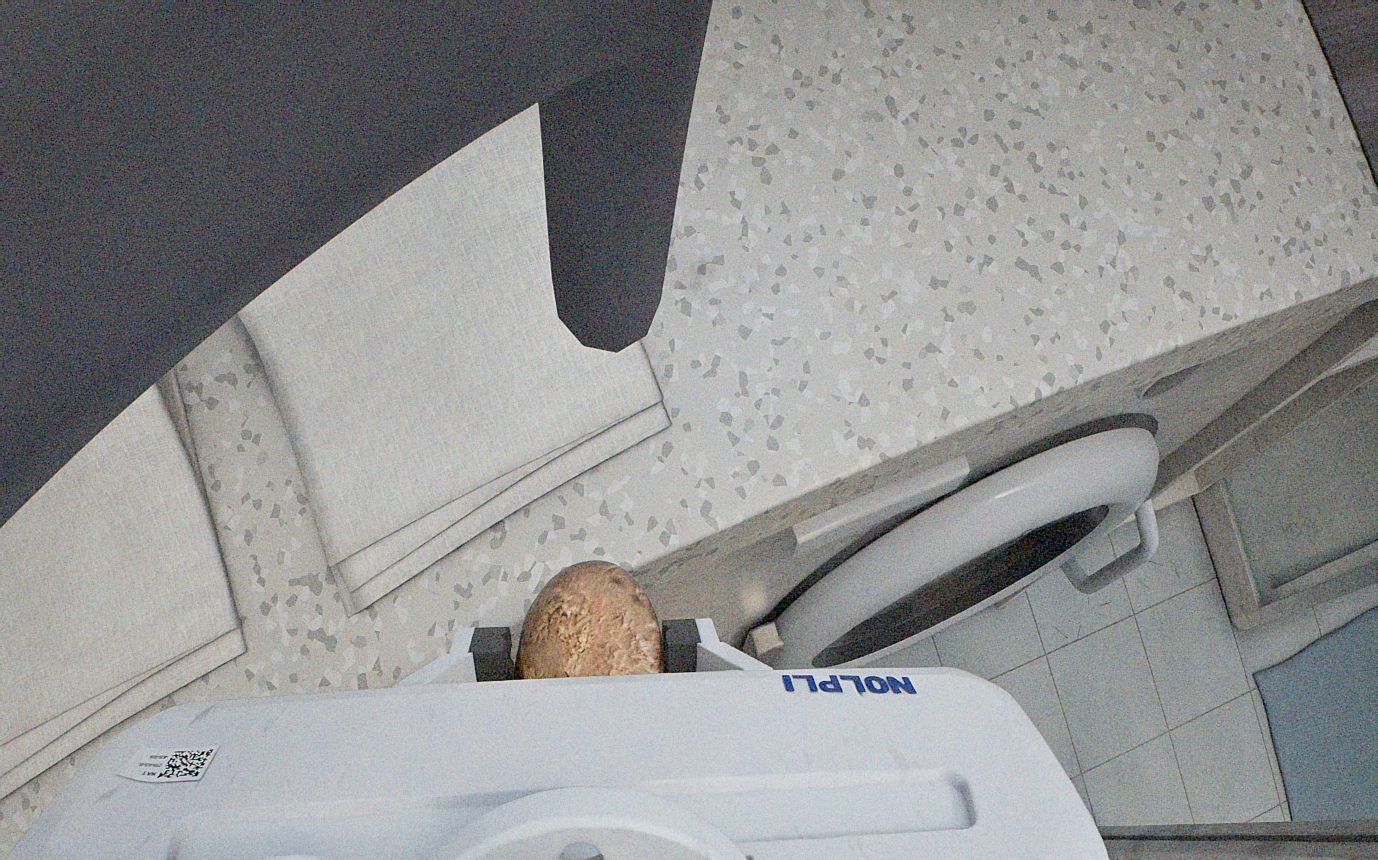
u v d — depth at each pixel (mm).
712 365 254
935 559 522
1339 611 1151
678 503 255
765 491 255
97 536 246
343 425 249
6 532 245
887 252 253
